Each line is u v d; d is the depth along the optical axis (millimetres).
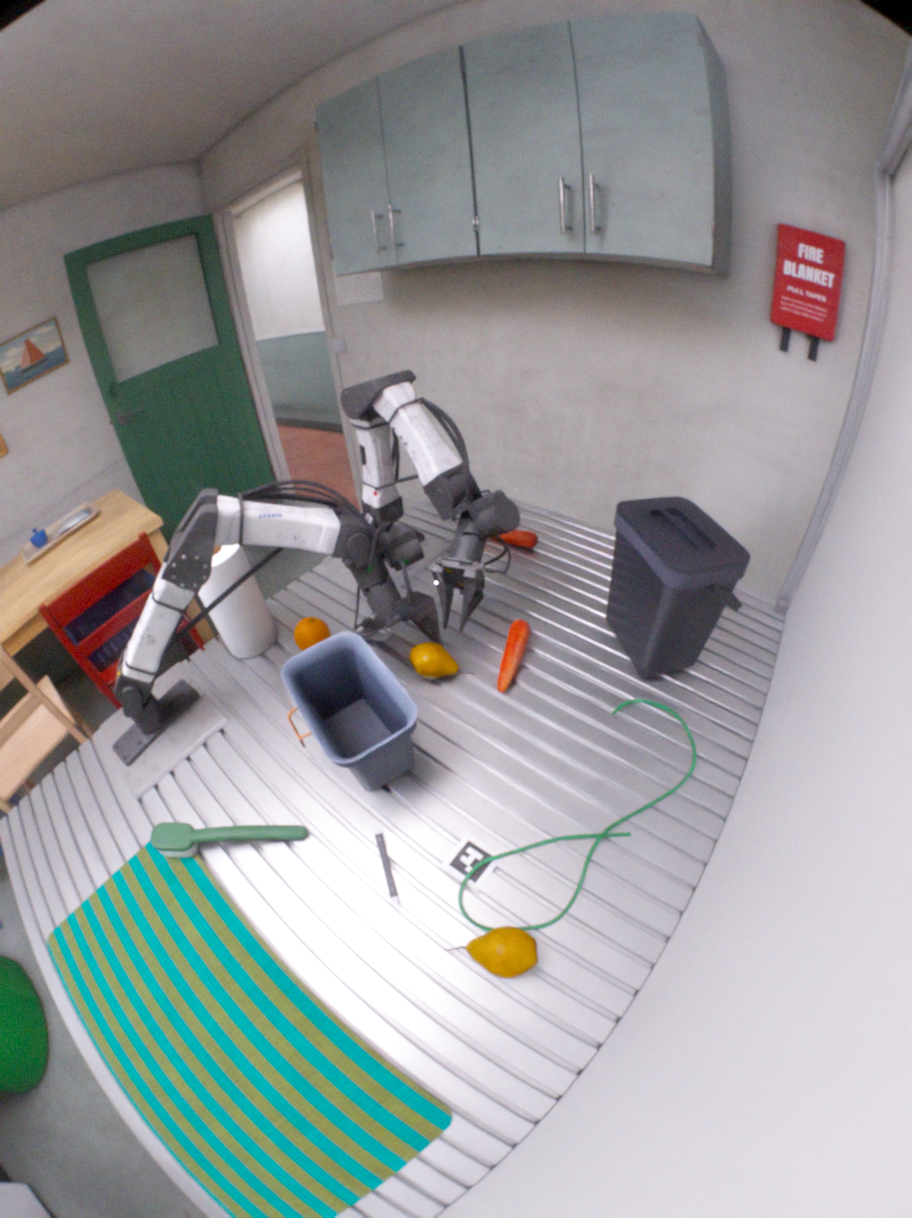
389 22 451
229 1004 394
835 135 274
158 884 507
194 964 428
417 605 666
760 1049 130
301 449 3820
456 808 610
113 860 529
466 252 906
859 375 461
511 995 419
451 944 463
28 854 512
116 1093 260
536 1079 331
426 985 426
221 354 2099
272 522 582
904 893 110
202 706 737
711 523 624
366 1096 320
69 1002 345
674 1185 80
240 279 1932
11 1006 591
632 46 275
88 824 581
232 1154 235
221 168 1290
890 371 346
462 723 712
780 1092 89
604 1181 120
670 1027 250
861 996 93
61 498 1813
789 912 212
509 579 953
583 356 1205
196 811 609
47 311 1236
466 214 821
